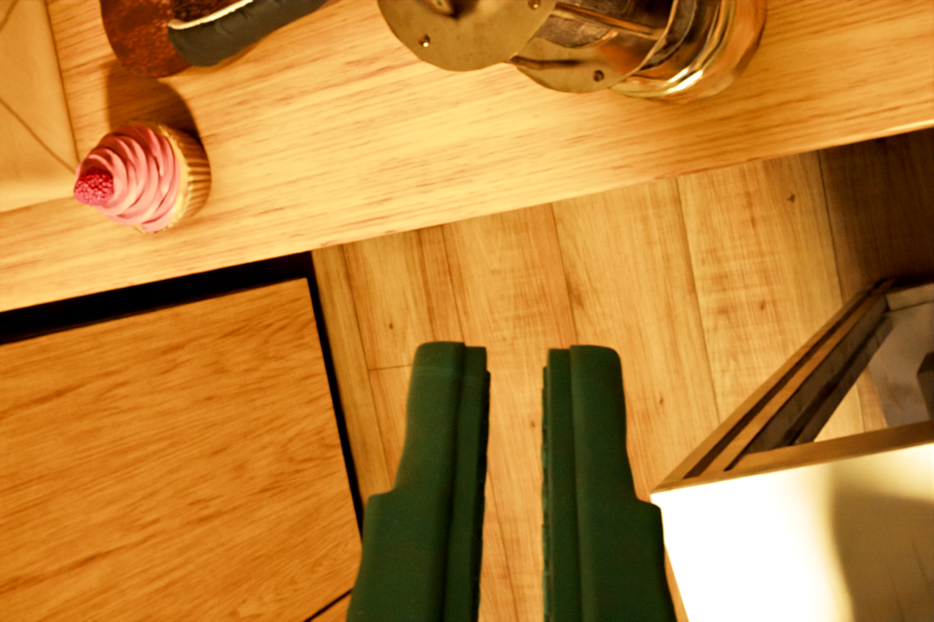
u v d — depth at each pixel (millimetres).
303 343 1544
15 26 646
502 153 537
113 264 678
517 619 1598
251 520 1402
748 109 476
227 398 1393
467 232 1533
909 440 517
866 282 1285
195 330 1358
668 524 574
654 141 499
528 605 1585
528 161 531
